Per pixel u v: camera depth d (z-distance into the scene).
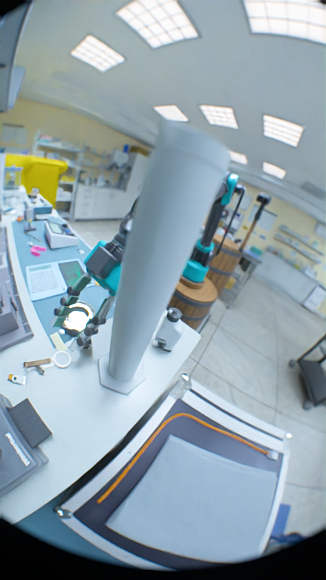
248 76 0.702
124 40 0.453
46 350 0.211
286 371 1.333
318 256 3.353
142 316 0.132
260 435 0.302
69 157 2.393
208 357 1.317
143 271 0.109
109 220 3.858
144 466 0.190
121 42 0.476
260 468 0.186
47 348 0.215
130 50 0.607
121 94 1.597
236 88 0.955
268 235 4.120
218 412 0.384
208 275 1.167
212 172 0.080
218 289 1.232
